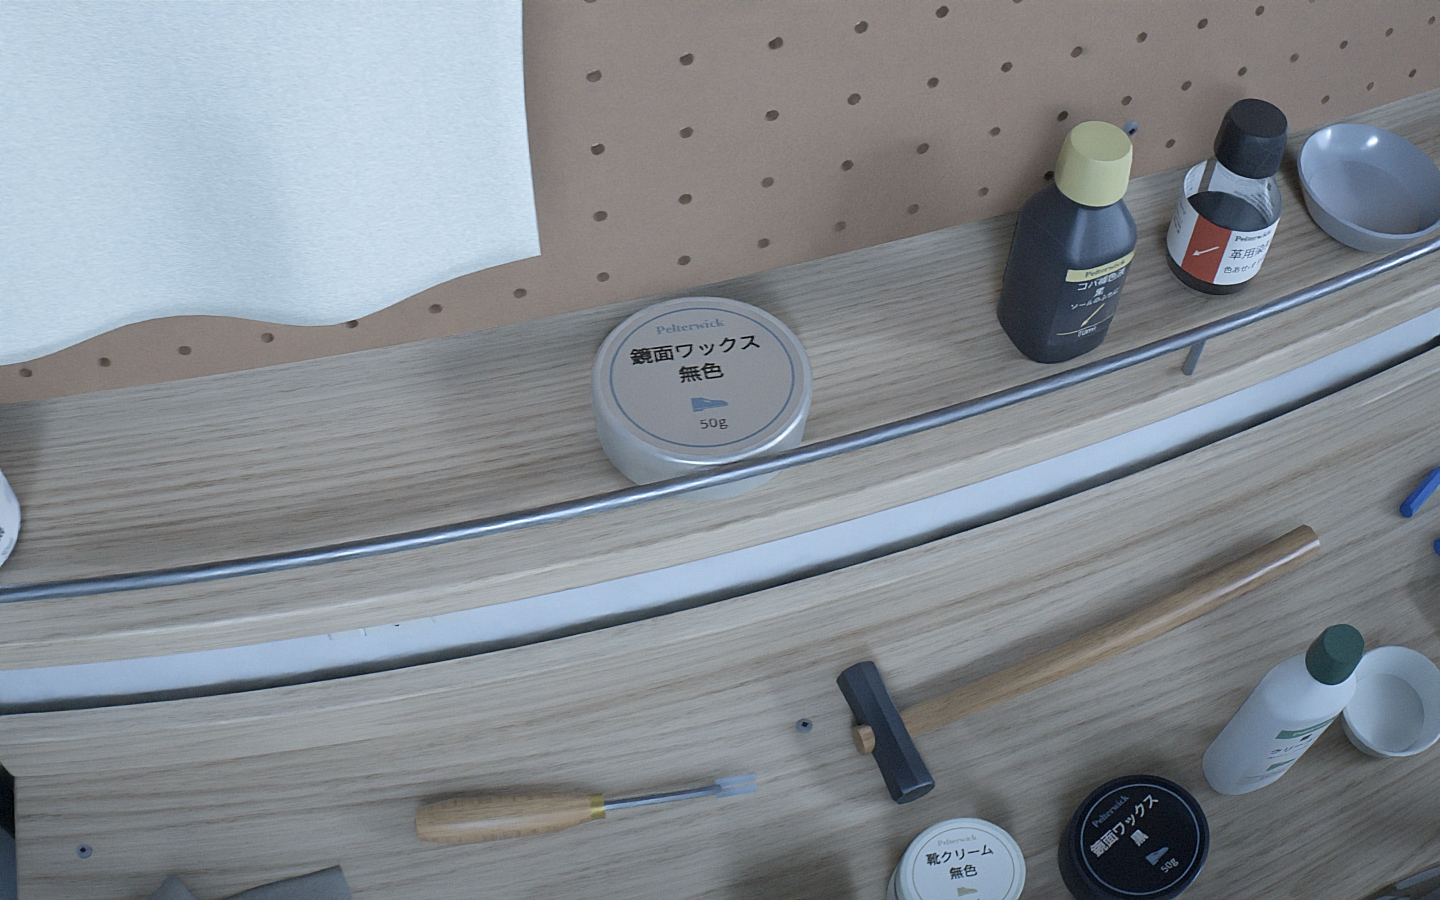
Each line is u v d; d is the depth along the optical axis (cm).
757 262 50.0
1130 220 45.2
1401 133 56.6
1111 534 69.8
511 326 51.5
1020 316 47.8
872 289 51.9
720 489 43.6
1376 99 55.0
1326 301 48.6
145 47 30.9
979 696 61.7
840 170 48.3
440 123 34.1
